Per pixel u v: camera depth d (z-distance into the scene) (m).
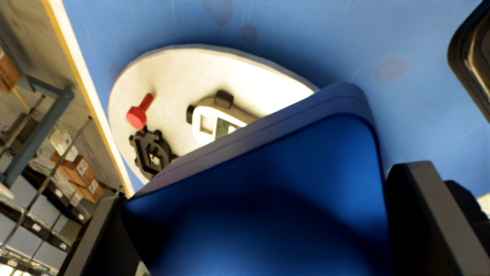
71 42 0.336
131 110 0.294
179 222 0.074
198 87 0.266
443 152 0.245
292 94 0.228
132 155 0.451
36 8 1.436
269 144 0.055
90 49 0.329
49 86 1.869
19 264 2.273
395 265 0.061
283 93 0.231
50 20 1.466
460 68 0.096
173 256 0.083
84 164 2.514
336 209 0.057
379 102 0.232
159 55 0.254
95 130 2.313
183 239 0.077
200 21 0.241
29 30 1.607
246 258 0.073
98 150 2.630
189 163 0.081
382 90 0.223
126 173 0.611
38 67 1.890
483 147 0.225
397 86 0.215
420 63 0.195
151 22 0.263
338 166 0.053
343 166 0.053
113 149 0.538
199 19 0.240
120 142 0.431
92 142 2.537
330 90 0.069
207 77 0.251
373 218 0.056
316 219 0.059
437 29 0.175
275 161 0.056
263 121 0.078
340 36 0.204
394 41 0.191
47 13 1.432
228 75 0.240
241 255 0.073
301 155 0.054
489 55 0.092
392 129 0.248
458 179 0.261
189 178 0.066
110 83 0.368
